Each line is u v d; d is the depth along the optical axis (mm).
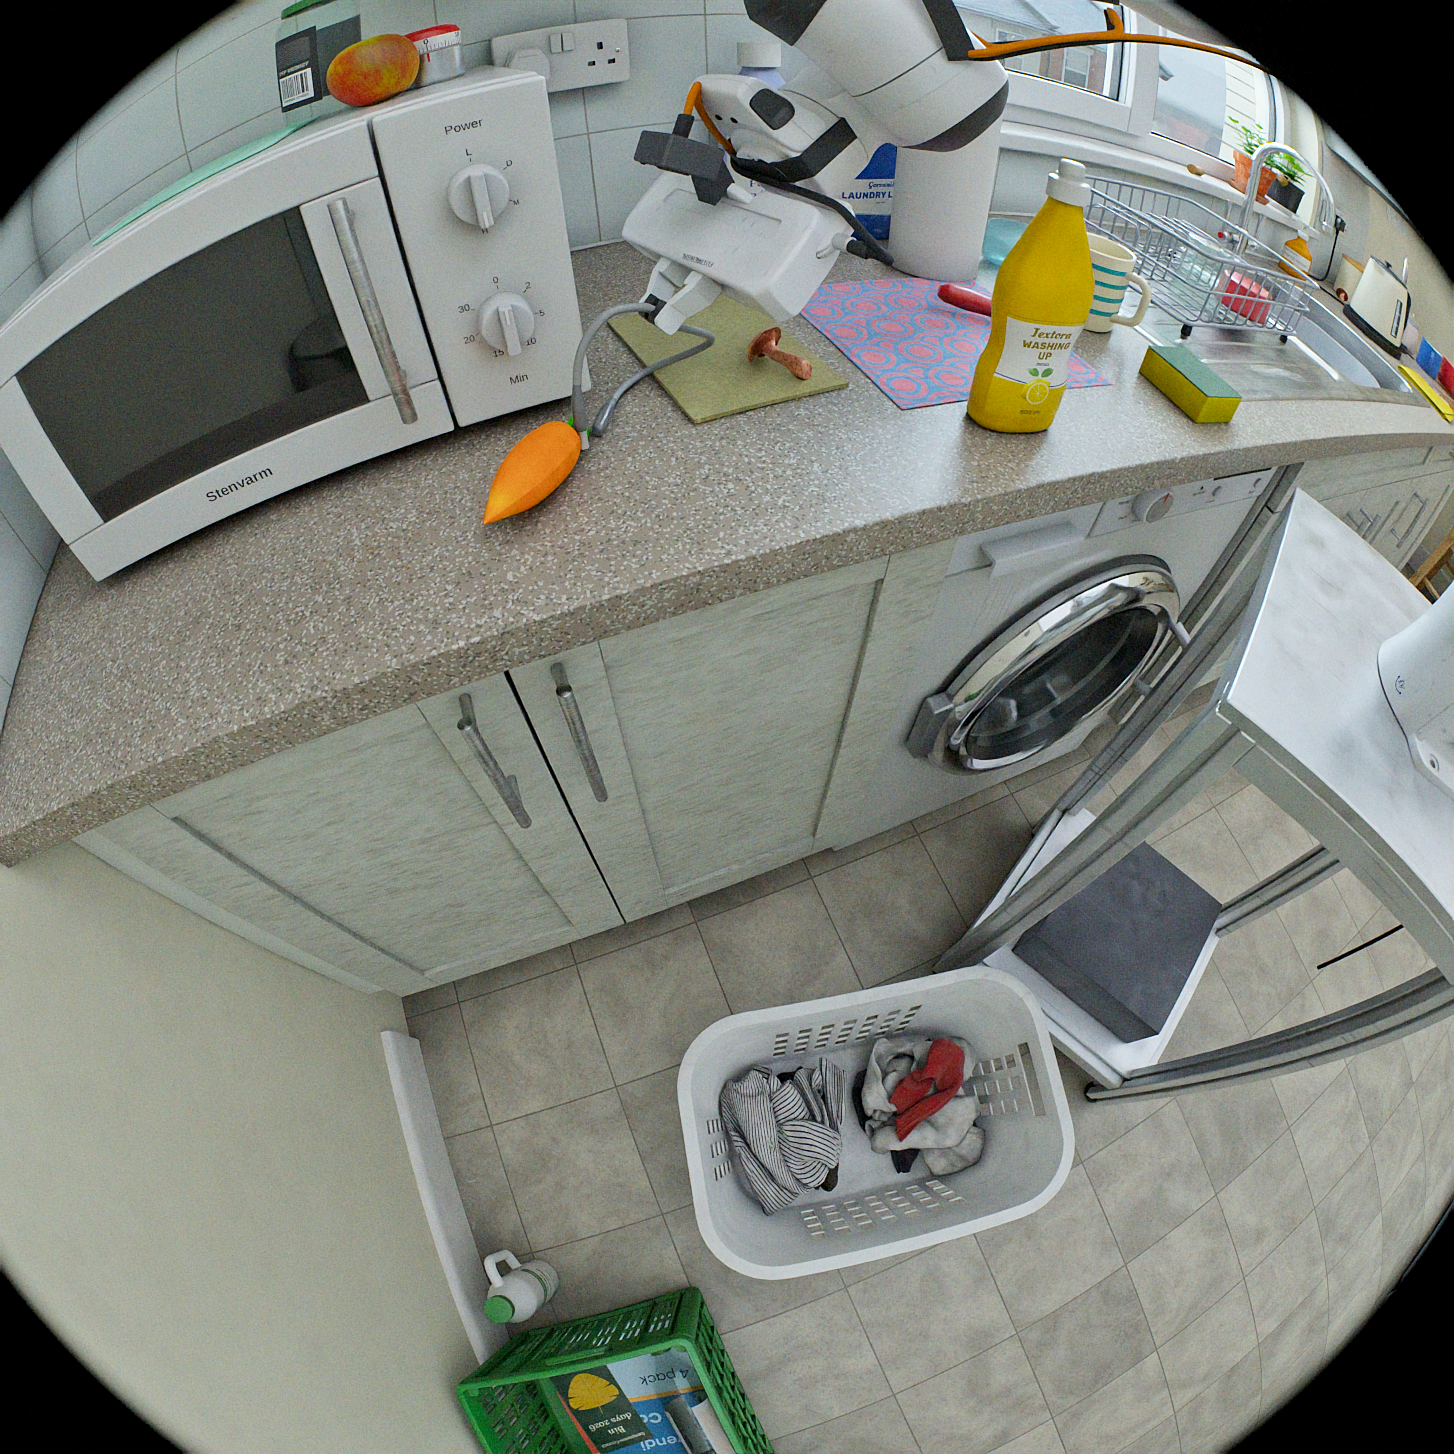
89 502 381
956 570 635
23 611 431
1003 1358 786
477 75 351
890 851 1268
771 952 1180
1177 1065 776
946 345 567
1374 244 874
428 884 734
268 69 362
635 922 1215
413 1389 548
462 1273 829
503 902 847
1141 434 502
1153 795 516
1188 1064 750
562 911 945
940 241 610
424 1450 468
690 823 849
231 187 264
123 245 249
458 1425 570
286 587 430
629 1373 801
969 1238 909
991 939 914
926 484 458
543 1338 781
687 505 450
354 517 464
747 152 361
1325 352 862
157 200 299
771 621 570
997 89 260
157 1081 458
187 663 401
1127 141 790
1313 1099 931
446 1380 626
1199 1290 782
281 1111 638
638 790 730
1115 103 698
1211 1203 872
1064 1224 901
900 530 453
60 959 393
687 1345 632
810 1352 827
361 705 402
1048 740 1065
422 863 690
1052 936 924
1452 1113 774
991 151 517
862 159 362
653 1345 633
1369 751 378
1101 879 963
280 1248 504
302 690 383
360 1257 633
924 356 555
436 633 400
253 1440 254
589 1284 897
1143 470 487
